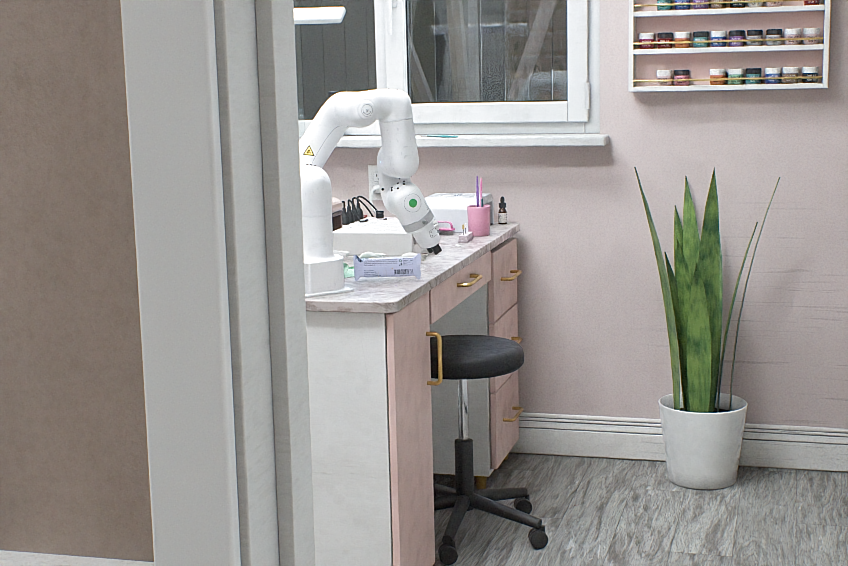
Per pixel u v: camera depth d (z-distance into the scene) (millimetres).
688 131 4073
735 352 4146
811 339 4079
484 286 3886
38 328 892
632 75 4019
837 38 3918
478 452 3976
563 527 3686
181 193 833
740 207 4069
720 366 3995
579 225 4208
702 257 3851
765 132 4014
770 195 4040
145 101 830
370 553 3031
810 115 3973
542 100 4221
